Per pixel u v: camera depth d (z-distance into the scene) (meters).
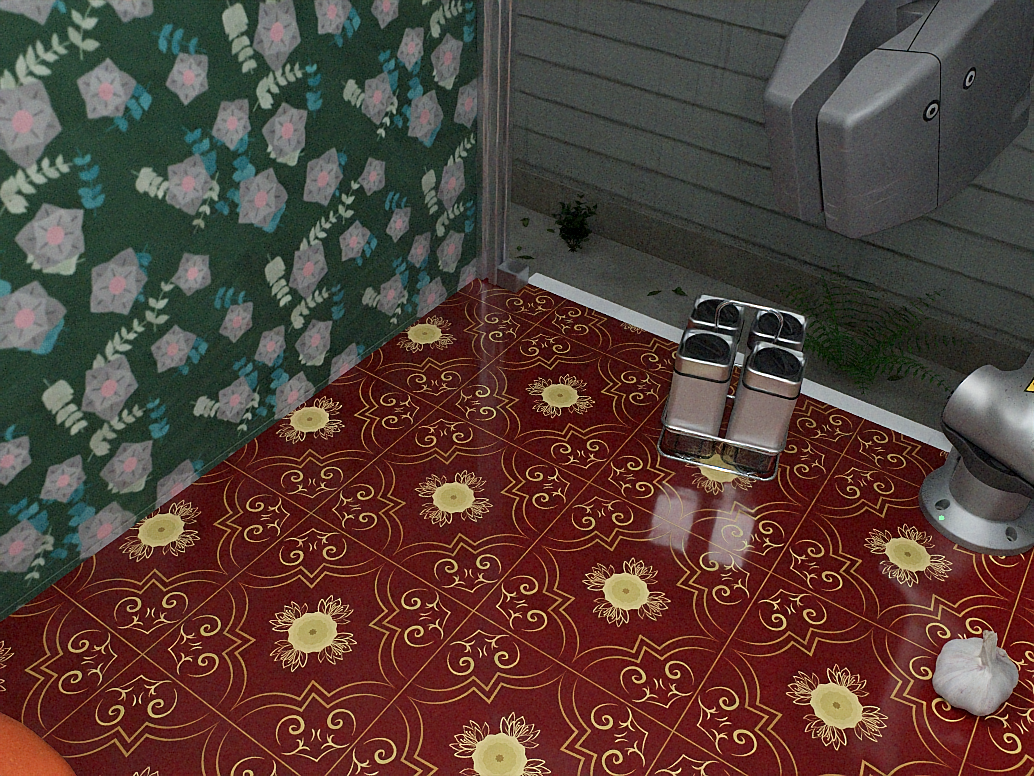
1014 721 0.693
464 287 1.124
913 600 0.778
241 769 0.645
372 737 0.667
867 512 0.855
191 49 0.676
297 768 0.647
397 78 0.877
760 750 0.668
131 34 0.632
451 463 0.887
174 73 0.672
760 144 2.480
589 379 0.993
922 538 0.832
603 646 0.733
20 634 0.724
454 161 1.007
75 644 0.719
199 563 0.784
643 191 2.778
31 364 0.666
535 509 0.844
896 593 0.783
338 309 0.938
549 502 0.852
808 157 0.369
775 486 0.877
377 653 0.721
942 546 0.825
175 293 0.752
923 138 0.349
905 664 0.729
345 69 0.815
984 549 0.816
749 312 2.655
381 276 0.977
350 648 0.724
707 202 2.670
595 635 0.740
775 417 0.831
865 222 0.368
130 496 0.797
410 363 1.005
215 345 0.813
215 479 0.861
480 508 0.843
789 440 0.928
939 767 0.663
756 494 0.868
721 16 2.360
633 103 2.649
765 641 0.741
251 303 0.830
